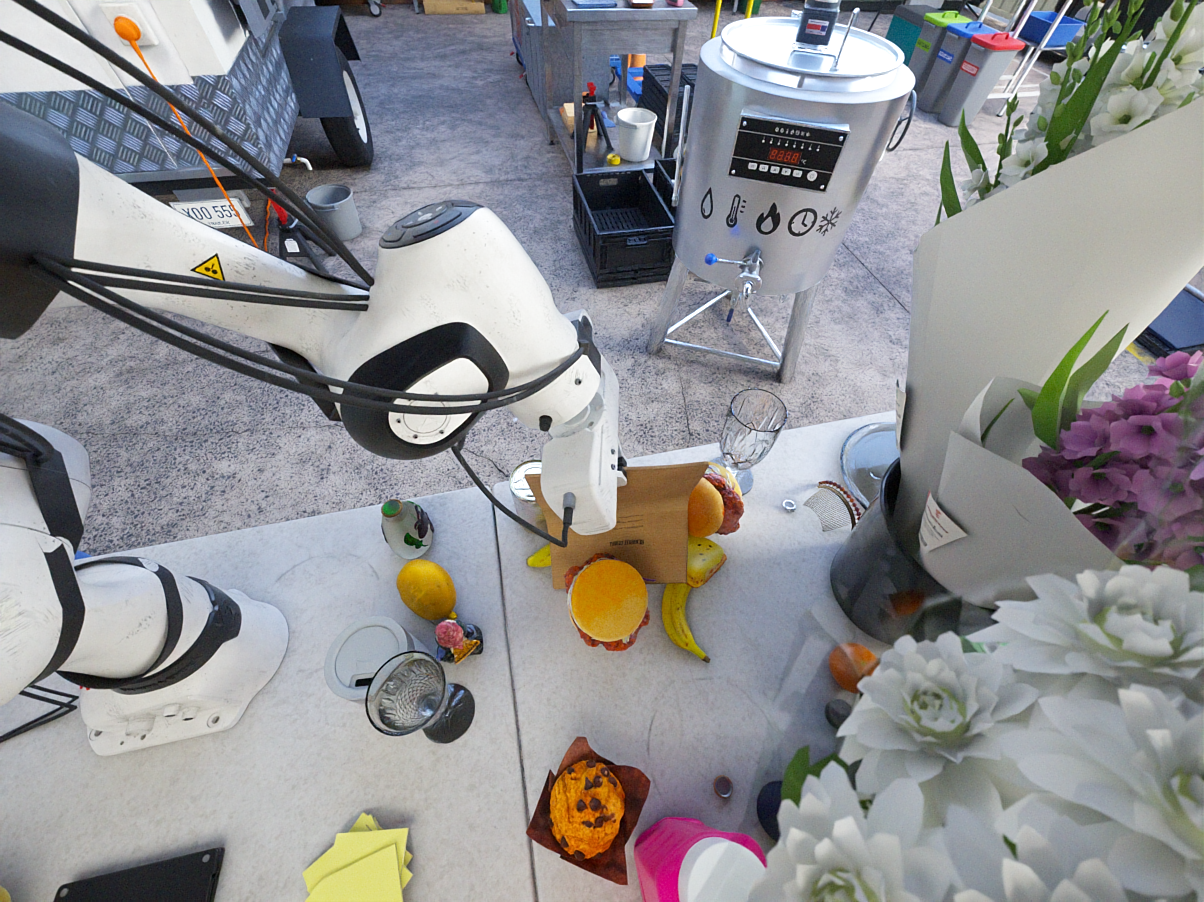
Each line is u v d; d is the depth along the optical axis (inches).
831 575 28.95
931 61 152.59
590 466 15.71
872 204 117.57
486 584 28.04
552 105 121.50
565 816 19.66
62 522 15.40
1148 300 14.19
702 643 26.63
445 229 11.19
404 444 12.48
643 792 20.83
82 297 7.85
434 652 25.73
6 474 14.46
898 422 21.08
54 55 61.25
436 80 152.99
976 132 147.91
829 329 88.47
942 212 116.79
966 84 141.13
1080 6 200.43
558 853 19.28
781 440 35.43
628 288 93.04
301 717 23.68
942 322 16.76
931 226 112.54
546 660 25.75
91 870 20.09
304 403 72.46
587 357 15.61
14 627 13.28
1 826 20.78
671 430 72.62
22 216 7.65
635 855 19.86
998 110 160.15
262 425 69.68
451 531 29.93
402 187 112.03
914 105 52.89
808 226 56.29
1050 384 11.82
